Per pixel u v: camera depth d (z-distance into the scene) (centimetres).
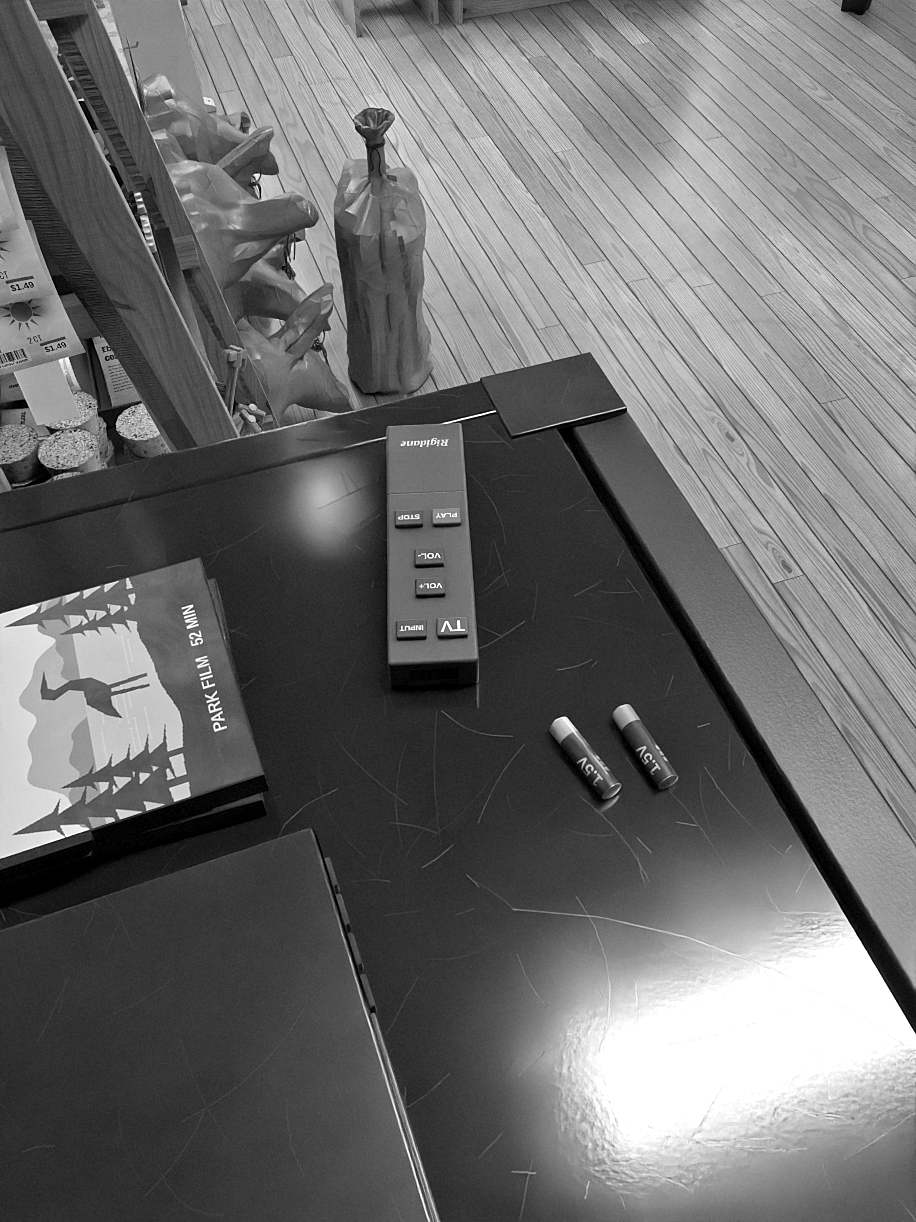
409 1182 33.7
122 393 128.0
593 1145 37.9
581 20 408.2
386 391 268.0
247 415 151.6
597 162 341.0
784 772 47.6
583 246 311.0
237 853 41.0
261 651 52.1
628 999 41.1
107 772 44.8
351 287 245.8
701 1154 37.6
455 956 42.3
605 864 44.6
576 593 54.0
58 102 71.8
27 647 49.1
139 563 56.0
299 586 54.7
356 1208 33.3
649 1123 38.3
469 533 54.1
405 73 383.5
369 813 46.4
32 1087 35.8
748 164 338.1
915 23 399.8
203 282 164.4
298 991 37.6
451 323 289.0
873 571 229.7
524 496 58.5
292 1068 36.0
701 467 251.3
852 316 286.9
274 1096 35.4
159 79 249.3
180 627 49.6
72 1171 34.1
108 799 44.0
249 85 380.2
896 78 372.4
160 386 92.0
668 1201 36.7
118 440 126.2
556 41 397.2
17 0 66.5
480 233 316.6
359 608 53.7
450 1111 38.7
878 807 46.4
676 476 249.6
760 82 372.9
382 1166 34.0
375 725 49.3
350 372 272.5
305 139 354.7
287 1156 34.3
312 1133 34.7
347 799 46.8
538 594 54.0
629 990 41.3
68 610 50.4
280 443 61.6
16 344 81.9
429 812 46.3
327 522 57.6
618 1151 37.7
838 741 48.6
